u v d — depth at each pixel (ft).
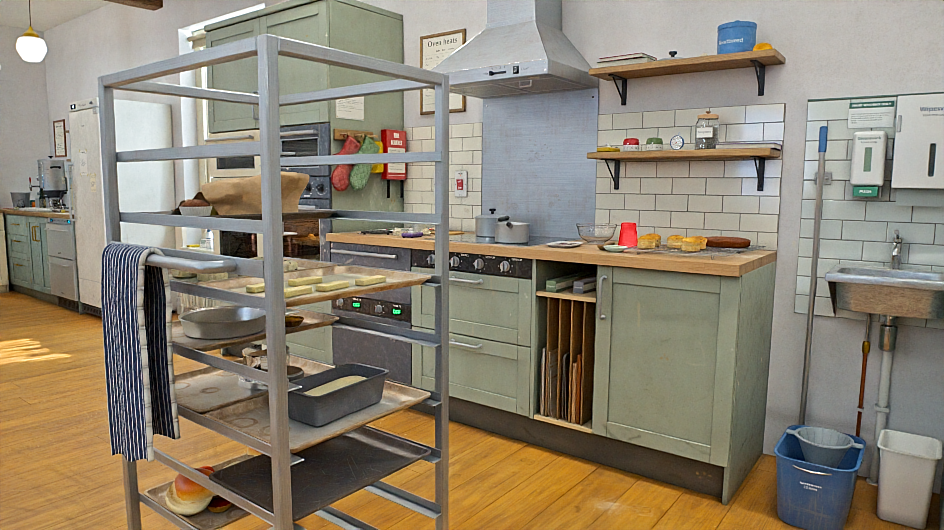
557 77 9.016
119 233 4.598
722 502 7.501
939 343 7.565
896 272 7.576
